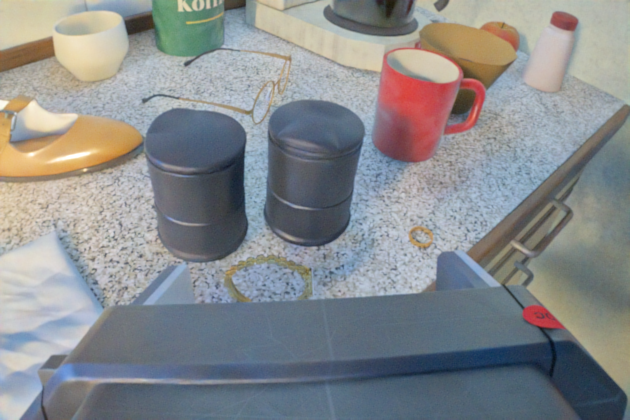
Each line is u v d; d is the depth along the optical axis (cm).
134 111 50.9
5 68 56.1
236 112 52.1
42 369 9.4
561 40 59.1
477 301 8.9
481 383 6.9
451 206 43.1
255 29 70.6
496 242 40.2
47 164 40.1
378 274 36.4
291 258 36.9
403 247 38.8
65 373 7.5
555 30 59.3
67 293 31.7
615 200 74.3
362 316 8.7
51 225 37.2
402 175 46.0
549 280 91.7
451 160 48.7
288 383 7.3
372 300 9.3
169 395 7.1
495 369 7.2
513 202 44.4
